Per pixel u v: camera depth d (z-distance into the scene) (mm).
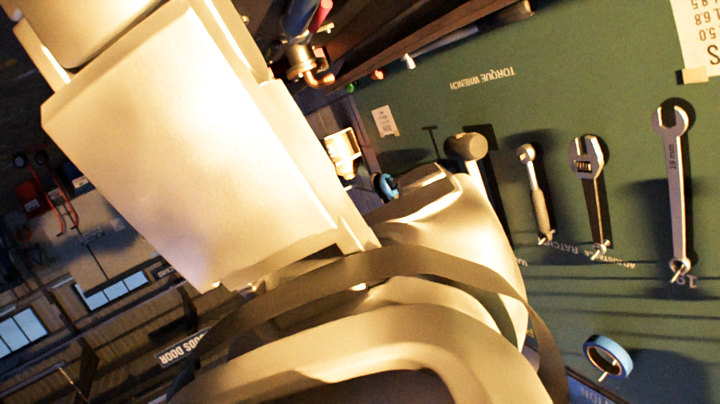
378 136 1227
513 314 69
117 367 8953
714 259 414
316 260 66
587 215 595
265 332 68
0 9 256
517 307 72
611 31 416
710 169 378
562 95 534
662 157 431
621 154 486
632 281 560
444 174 142
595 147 492
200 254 50
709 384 482
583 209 598
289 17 615
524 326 75
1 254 3504
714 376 469
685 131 388
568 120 545
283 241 51
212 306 10474
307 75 1000
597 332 690
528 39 539
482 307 58
